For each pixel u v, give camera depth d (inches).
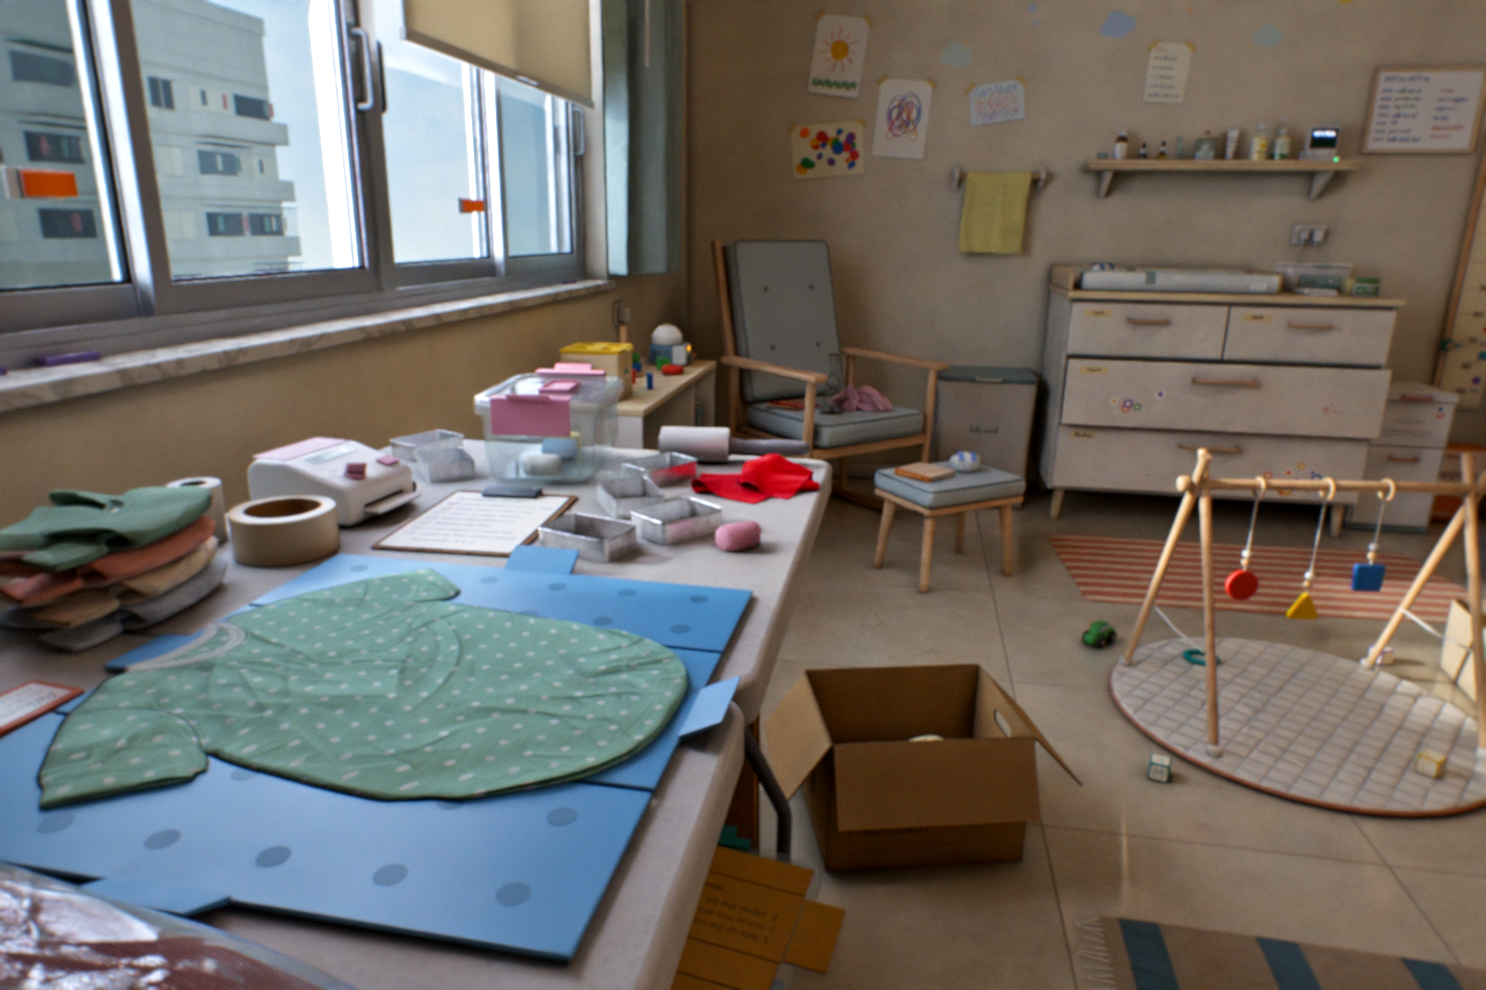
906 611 109.31
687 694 27.35
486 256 96.07
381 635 30.60
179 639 30.45
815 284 143.67
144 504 33.55
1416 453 137.59
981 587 116.95
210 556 34.67
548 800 22.24
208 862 19.93
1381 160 140.29
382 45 72.48
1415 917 61.43
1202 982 55.59
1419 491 80.46
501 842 20.71
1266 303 130.90
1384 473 139.11
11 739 24.50
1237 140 142.96
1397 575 122.67
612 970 17.56
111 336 49.39
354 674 27.95
